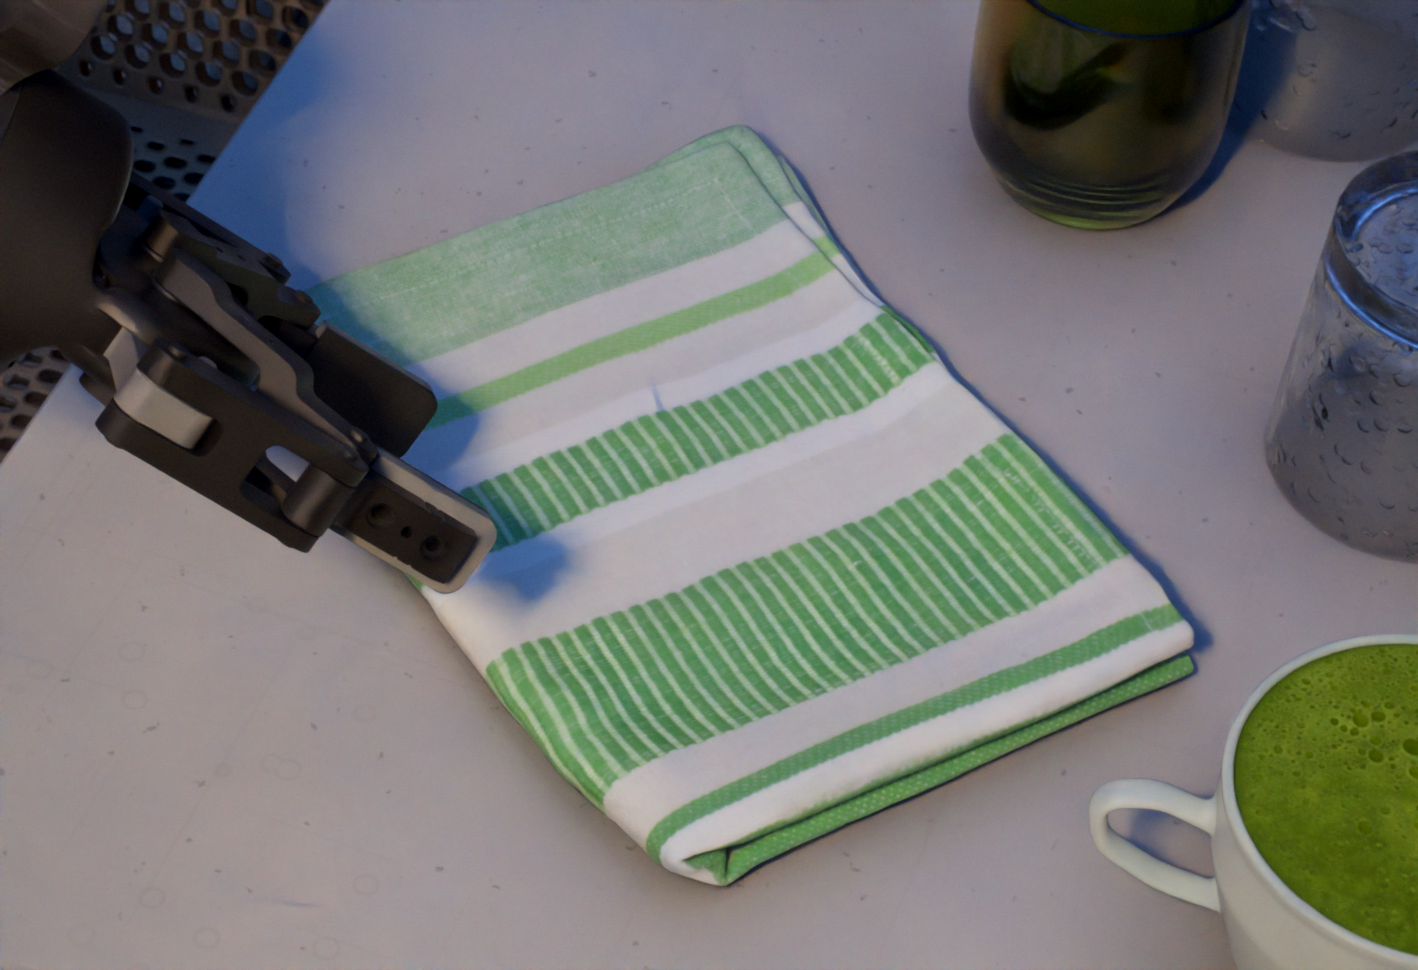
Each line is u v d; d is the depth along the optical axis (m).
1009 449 1.039
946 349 1.098
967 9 1.207
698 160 1.117
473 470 1.040
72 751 0.975
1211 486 1.066
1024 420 1.080
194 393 0.843
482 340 1.075
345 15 1.185
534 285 1.087
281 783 0.972
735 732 0.968
